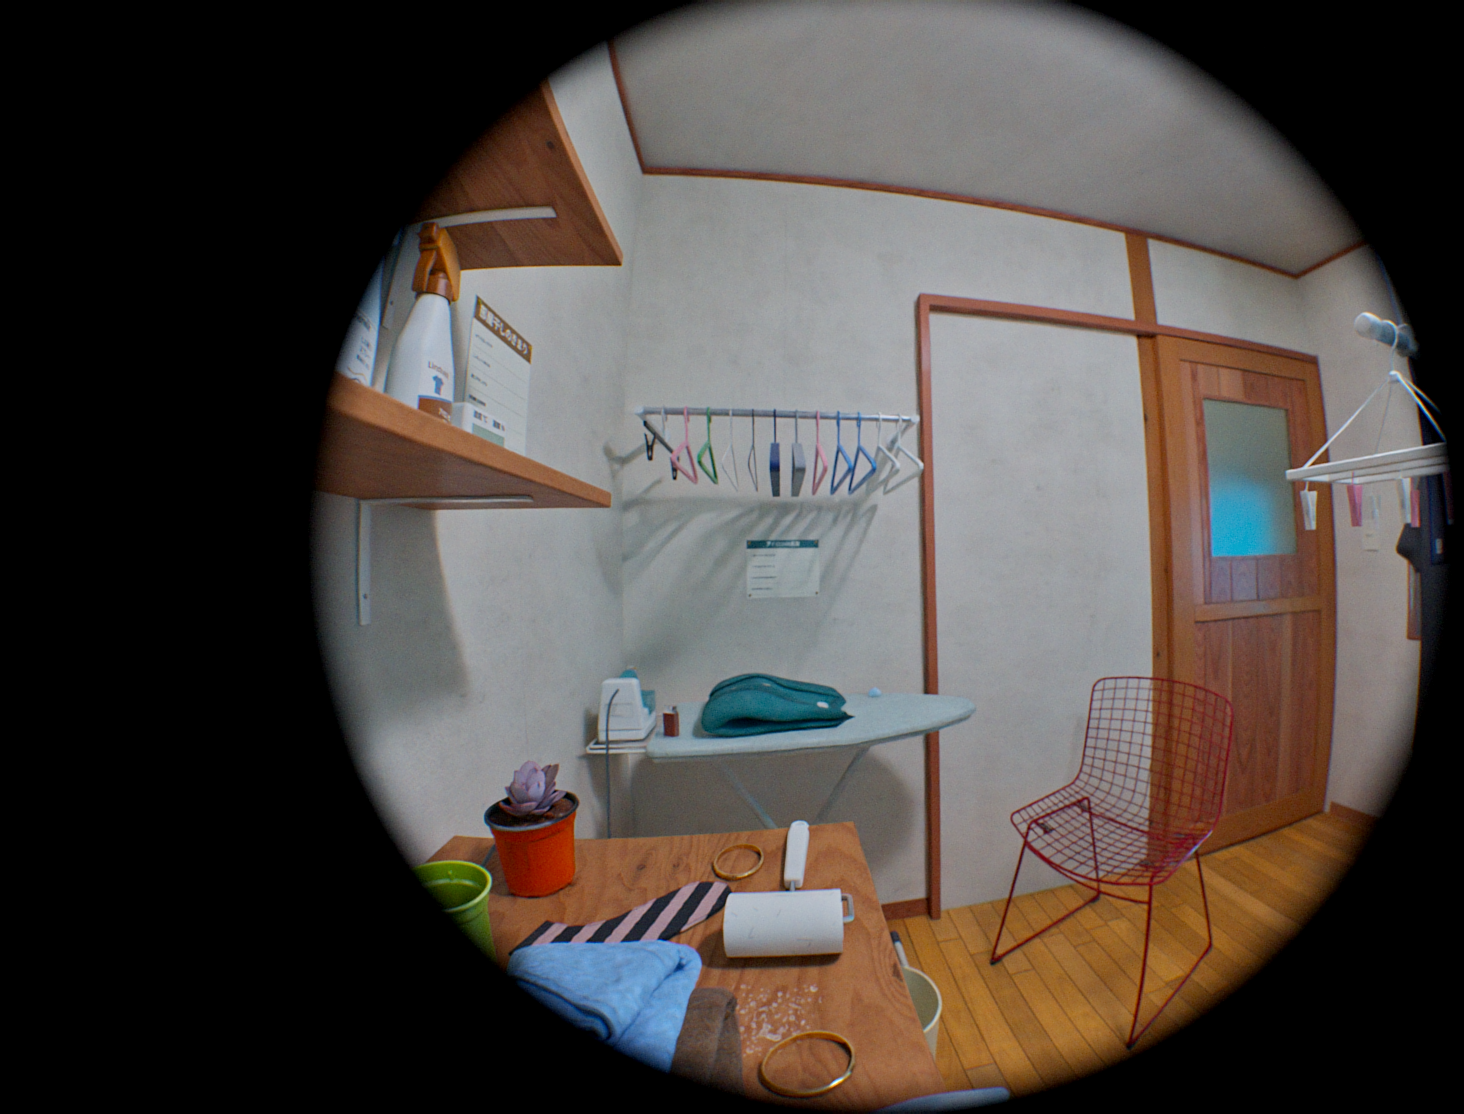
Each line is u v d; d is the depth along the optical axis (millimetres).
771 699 1075
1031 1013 1073
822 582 1481
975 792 1552
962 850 1536
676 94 1148
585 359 1075
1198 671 1712
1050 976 1197
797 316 1498
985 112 1259
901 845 1497
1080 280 1707
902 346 1561
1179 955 1200
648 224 1415
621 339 1334
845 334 1526
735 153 1392
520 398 782
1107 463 1694
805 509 1480
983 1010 1098
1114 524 1690
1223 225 1685
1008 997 1136
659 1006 283
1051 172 1491
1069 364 1680
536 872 448
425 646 538
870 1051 299
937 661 1502
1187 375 1754
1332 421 1865
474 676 643
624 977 286
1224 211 1603
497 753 685
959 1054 961
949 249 1609
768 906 401
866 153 1421
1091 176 1498
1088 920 1414
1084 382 1689
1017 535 1614
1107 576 1676
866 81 1156
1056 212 1689
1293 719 1808
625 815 1279
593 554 1145
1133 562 1700
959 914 1490
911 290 1575
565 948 326
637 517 1383
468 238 501
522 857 443
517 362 764
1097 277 1723
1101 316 1671
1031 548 1623
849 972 381
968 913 1493
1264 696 1777
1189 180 1468
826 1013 336
